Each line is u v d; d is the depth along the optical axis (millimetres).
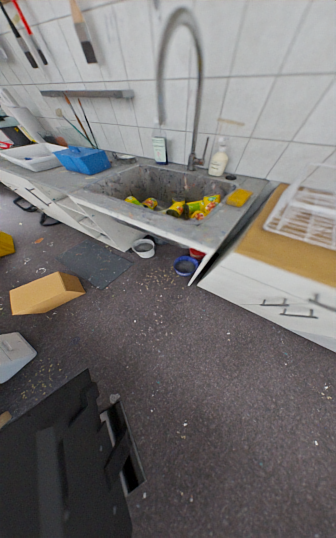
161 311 1020
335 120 379
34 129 910
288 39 316
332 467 597
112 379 784
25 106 902
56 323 974
